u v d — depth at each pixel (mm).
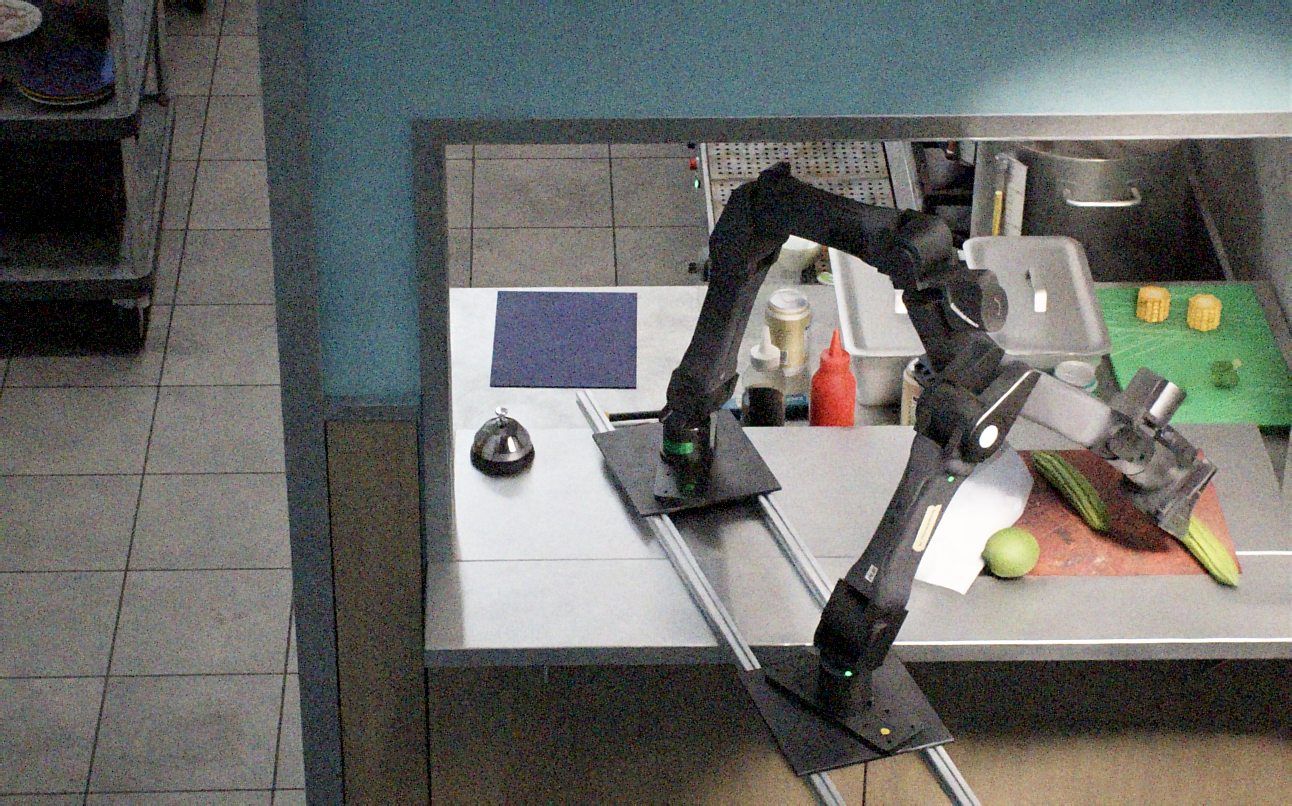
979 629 3833
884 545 3571
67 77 5912
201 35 7276
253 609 5431
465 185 6695
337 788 4109
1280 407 4392
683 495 4003
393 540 3898
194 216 6573
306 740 4064
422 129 3600
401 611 3959
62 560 5547
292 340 3728
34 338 6164
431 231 3674
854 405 4257
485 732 4071
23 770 5068
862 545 3978
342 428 3804
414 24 3531
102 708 5201
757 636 3817
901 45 3564
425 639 3807
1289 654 3835
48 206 6119
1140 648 3824
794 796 4146
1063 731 4098
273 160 3593
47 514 5664
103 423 5914
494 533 3993
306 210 3631
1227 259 4882
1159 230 4848
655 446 4115
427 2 3516
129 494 5719
